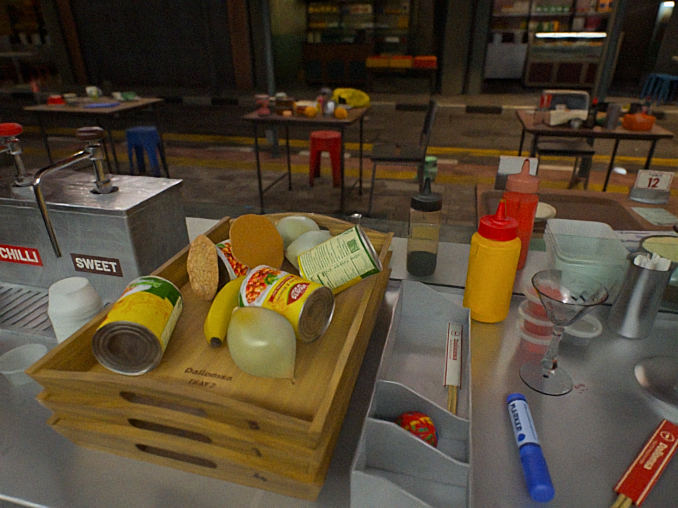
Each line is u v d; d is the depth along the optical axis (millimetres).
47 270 818
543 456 487
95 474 495
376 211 3558
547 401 588
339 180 4122
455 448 518
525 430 516
